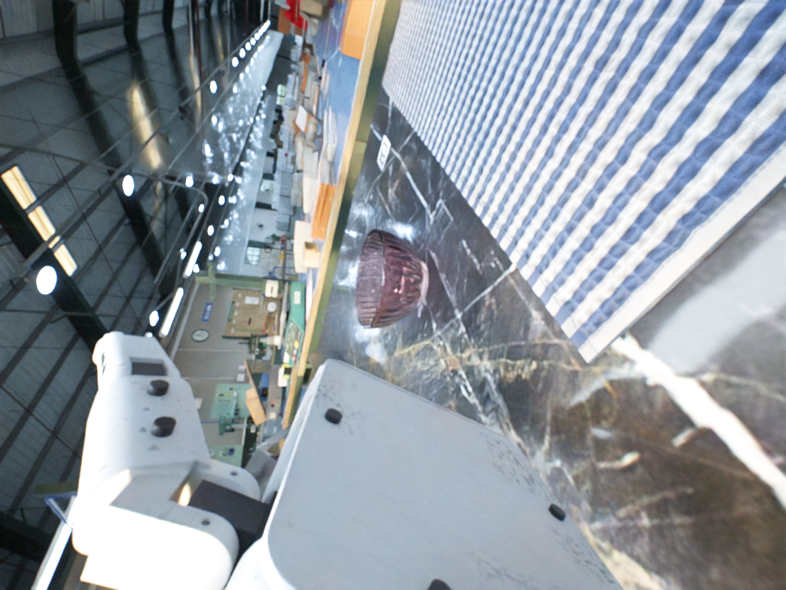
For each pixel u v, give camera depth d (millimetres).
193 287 8416
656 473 138
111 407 68
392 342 439
